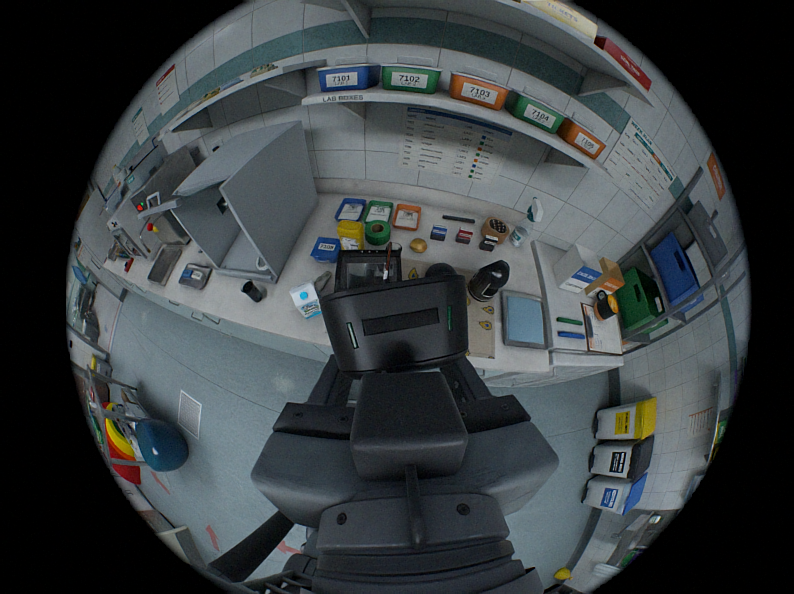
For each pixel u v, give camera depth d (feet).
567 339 2.161
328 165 2.205
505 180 2.113
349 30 0.660
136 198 0.828
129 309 3.601
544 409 4.338
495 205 2.432
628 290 2.453
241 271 1.826
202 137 1.357
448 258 2.247
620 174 1.359
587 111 0.953
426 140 1.830
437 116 1.555
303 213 2.152
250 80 0.614
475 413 0.267
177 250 1.928
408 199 2.582
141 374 2.889
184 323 4.152
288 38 0.570
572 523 2.507
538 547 2.252
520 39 0.554
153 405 2.670
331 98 0.939
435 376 0.246
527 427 0.223
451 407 0.191
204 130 1.267
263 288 1.879
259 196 1.315
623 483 1.901
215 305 1.722
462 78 0.841
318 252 1.977
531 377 2.934
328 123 1.673
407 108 1.507
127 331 3.206
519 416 0.249
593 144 0.932
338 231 1.698
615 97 0.579
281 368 4.215
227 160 1.060
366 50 0.910
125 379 2.365
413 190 2.441
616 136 0.991
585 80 0.624
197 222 1.351
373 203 2.482
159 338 3.697
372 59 1.010
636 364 3.853
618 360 2.110
